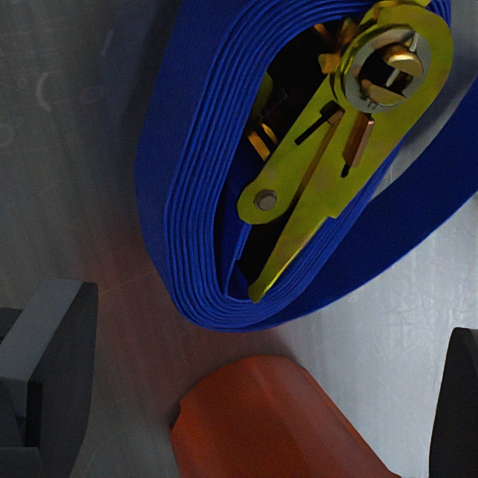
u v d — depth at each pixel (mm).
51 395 120
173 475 445
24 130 309
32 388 114
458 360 141
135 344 385
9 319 141
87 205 336
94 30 297
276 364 413
